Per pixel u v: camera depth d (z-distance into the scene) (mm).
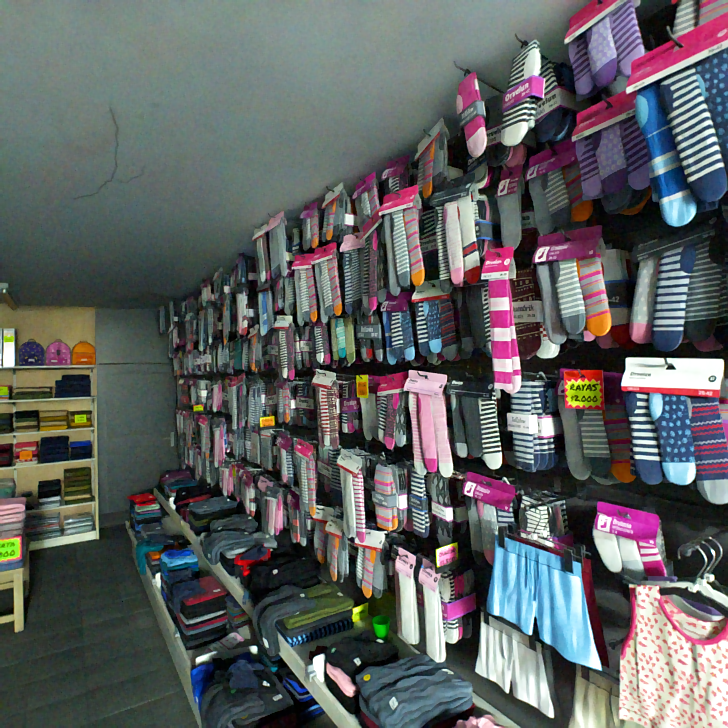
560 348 1375
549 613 1191
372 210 2066
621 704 1028
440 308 1678
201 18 1183
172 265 3796
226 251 3427
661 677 959
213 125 1699
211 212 2604
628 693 1018
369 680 1617
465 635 1699
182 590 2690
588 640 1098
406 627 1756
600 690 1196
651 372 1029
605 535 1164
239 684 1897
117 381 6031
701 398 949
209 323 3819
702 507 1096
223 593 2704
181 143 1822
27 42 1237
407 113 1662
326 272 2232
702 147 857
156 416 6264
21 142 1761
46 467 5473
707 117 850
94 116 1608
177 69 1379
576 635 1122
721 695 865
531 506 1227
